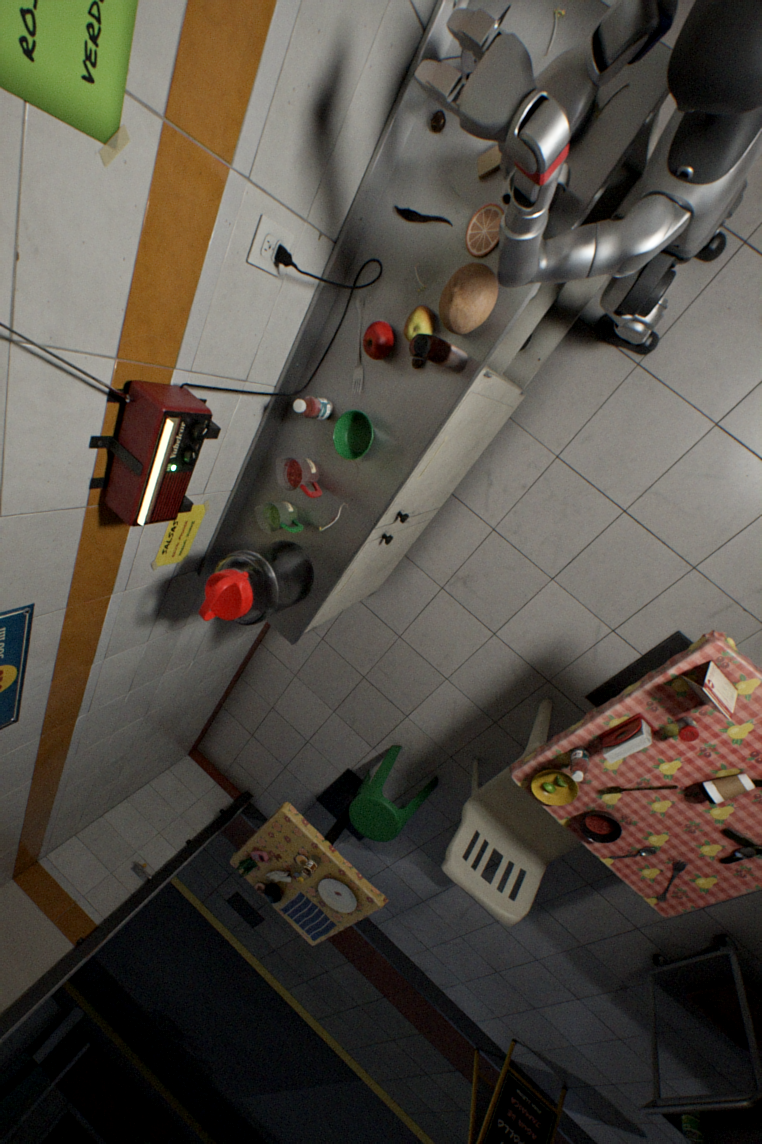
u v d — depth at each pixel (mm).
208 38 640
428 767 2724
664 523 1740
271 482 1480
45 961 2480
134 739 2482
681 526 1720
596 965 2721
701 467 1628
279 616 1685
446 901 3101
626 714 1404
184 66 642
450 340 1101
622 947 2585
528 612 2103
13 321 706
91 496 1065
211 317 964
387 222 1067
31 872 2688
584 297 1509
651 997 2303
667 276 1039
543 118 612
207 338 994
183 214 779
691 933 2354
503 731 2400
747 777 1287
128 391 934
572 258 786
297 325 1170
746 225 1367
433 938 3315
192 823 3354
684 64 572
